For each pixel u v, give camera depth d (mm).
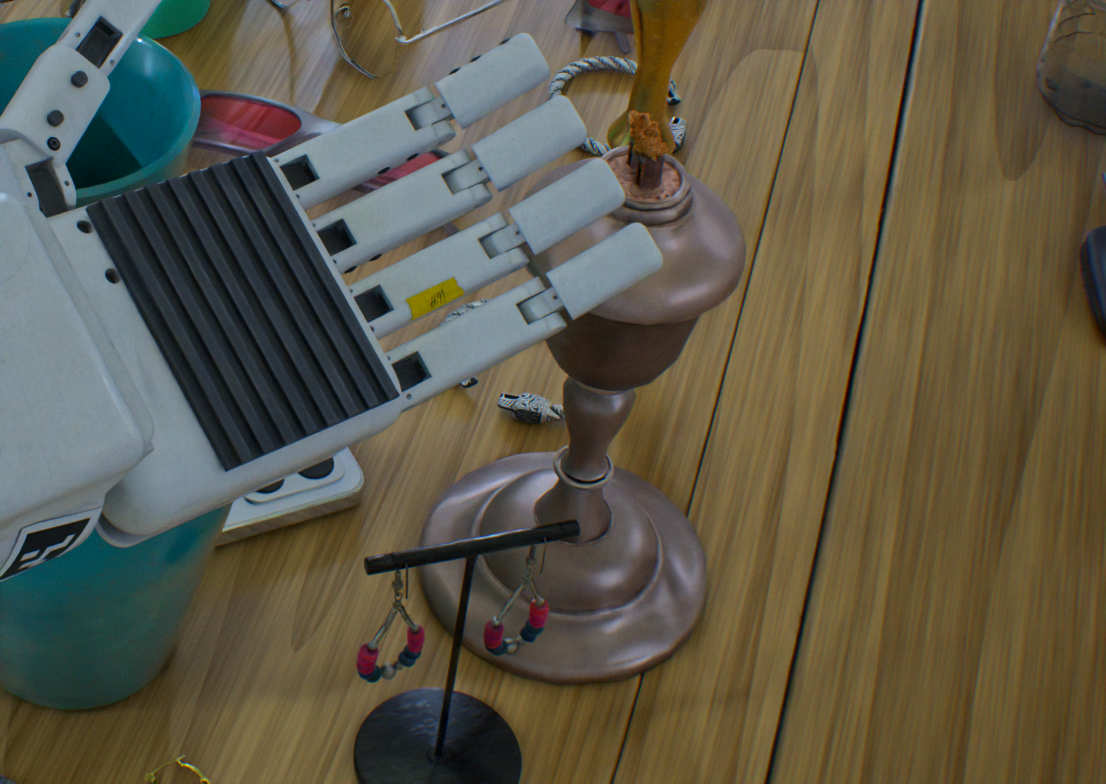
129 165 636
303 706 730
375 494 805
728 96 998
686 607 757
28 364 425
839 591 772
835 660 748
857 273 906
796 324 881
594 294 547
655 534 773
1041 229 931
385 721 721
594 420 708
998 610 766
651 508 792
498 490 787
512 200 936
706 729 726
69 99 520
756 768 713
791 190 947
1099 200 948
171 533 647
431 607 763
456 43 1024
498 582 754
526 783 708
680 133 961
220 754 714
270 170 534
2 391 419
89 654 685
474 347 543
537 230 552
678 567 769
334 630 756
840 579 776
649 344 662
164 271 504
